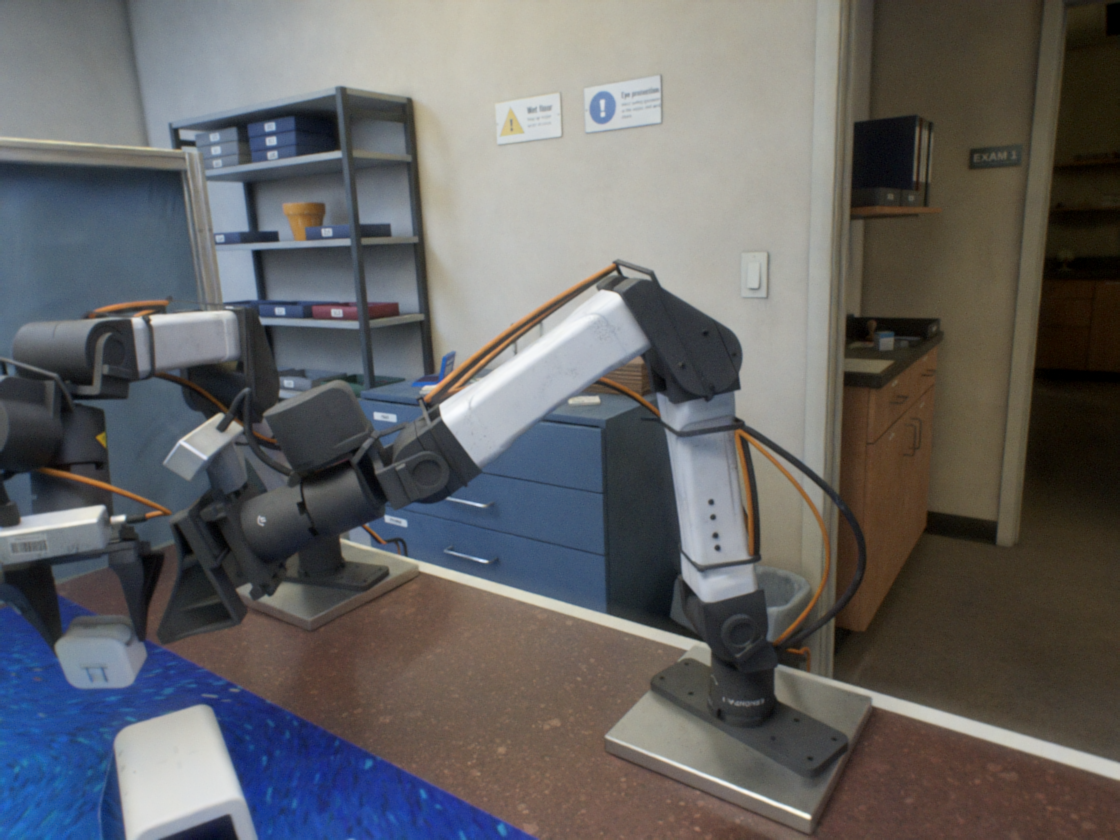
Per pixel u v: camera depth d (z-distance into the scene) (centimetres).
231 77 301.6
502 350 74.9
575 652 94.8
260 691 89.6
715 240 202.6
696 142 200.2
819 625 72.2
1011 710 211.3
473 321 256.0
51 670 96.1
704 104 197.0
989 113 290.4
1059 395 575.5
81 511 57.9
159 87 330.0
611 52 208.7
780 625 184.2
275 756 77.8
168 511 66.9
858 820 66.3
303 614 103.9
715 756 72.3
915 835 64.5
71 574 124.6
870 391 219.1
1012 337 300.7
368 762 76.3
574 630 100.1
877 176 265.5
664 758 72.4
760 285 197.5
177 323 77.9
